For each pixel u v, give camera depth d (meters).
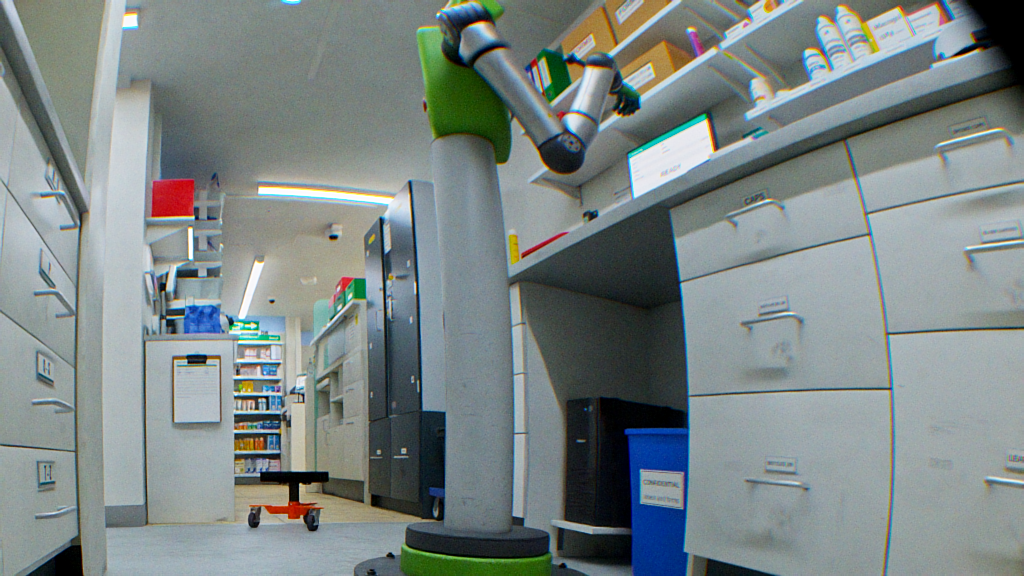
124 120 2.234
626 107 0.912
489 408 1.086
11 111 0.604
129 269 2.400
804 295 0.590
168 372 2.628
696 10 0.774
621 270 1.302
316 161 3.162
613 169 1.618
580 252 1.240
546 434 1.651
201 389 2.631
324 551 1.832
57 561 1.491
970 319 0.277
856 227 0.433
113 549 1.921
